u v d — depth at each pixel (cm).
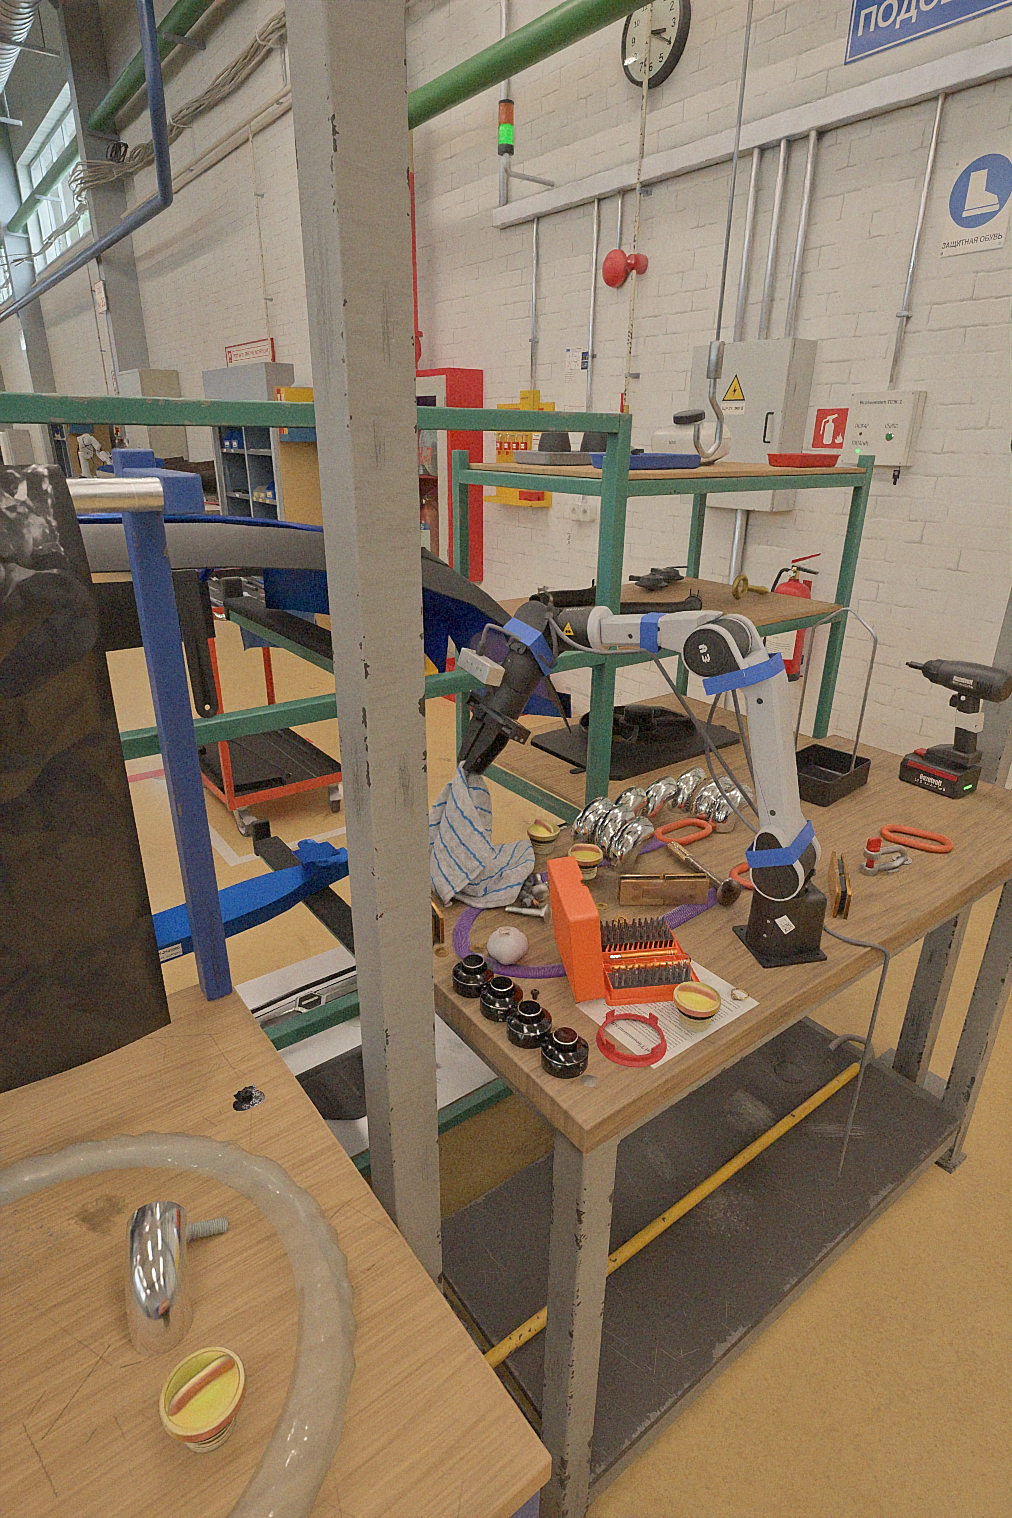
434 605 162.3
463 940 105.1
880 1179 155.4
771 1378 135.2
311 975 201.7
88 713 60.3
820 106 271.7
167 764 81.0
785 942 101.0
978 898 131.9
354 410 59.2
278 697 476.3
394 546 64.7
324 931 254.2
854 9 262.0
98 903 65.0
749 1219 147.1
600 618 103.2
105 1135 74.4
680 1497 119.8
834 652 217.0
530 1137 180.8
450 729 428.8
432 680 125.1
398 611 66.7
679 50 312.6
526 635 106.4
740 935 106.4
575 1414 99.8
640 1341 127.0
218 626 646.1
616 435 132.5
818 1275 143.3
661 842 130.1
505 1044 87.6
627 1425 116.2
